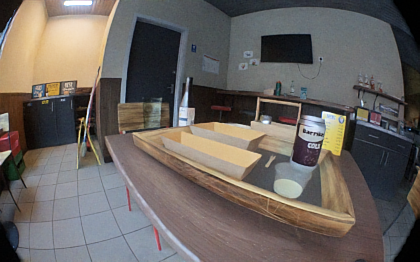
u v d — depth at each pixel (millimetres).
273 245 104
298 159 251
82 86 2249
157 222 135
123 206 962
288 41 1867
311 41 1586
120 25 1275
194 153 261
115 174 1402
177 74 2179
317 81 1745
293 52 1859
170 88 2187
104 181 1220
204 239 117
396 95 636
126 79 1656
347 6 788
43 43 1082
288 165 287
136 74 1738
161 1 1510
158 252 627
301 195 176
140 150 329
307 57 1712
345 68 1339
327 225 85
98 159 1506
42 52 1162
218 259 93
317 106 1813
